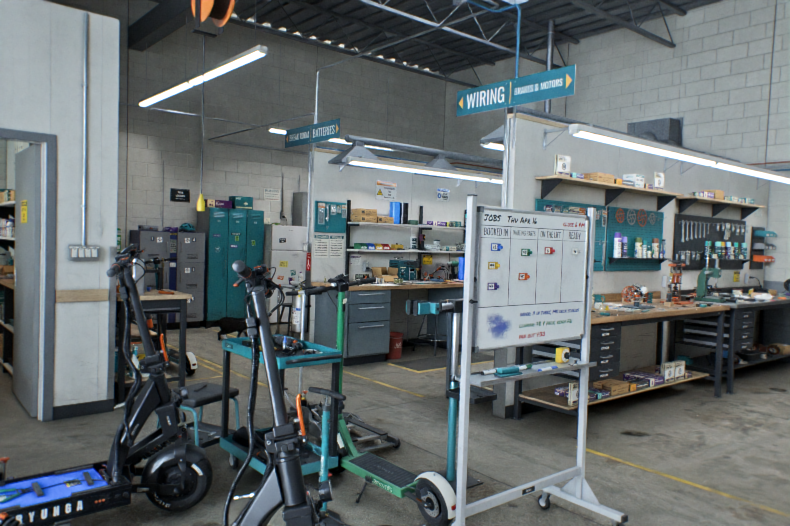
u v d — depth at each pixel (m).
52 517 2.634
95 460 3.869
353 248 7.639
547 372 2.850
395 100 12.147
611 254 5.920
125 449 2.936
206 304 9.436
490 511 3.309
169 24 7.858
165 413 3.033
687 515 3.363
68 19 4.600
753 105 8.459
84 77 4.663
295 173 10.797
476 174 8.416
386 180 7.986
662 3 8.759
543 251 2.896
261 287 2.071
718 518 3.343
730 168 6.542
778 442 4.720
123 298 2.933
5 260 7.868
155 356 3.008
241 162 10.144
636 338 6.336
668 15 9.454
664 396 6.029
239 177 10.134
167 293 5.277
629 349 6.259
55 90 4.566
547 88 4.721
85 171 4.696
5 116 4.380
